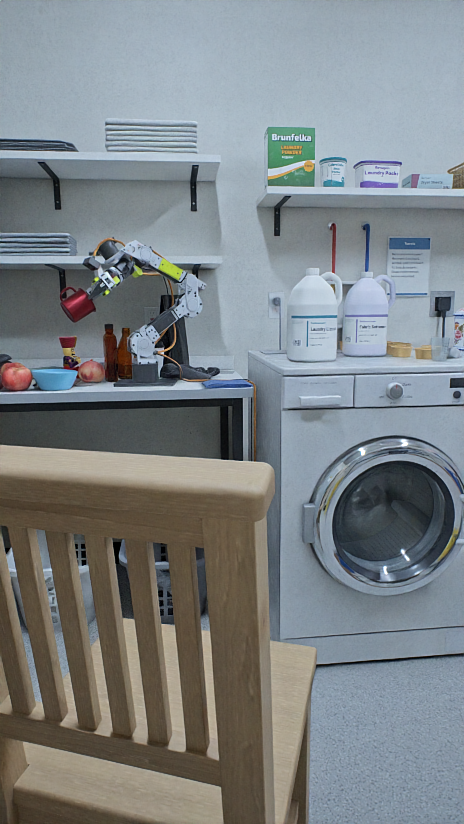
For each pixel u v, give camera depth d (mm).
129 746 697
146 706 676
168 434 2448
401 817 1247
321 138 2290
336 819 1244
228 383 1833
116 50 2149
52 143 1932
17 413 2360
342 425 1624
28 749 860
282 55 2217
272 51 2210
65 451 619
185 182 2264
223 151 2258
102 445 2425
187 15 2154
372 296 1890
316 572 1701
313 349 1728
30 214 2223
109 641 657
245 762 628
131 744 695
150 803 763
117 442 2430
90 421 2400
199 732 666
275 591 1786
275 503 1741
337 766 1388
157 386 1878
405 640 1781
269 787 667
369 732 1499
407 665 1779
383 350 1926
